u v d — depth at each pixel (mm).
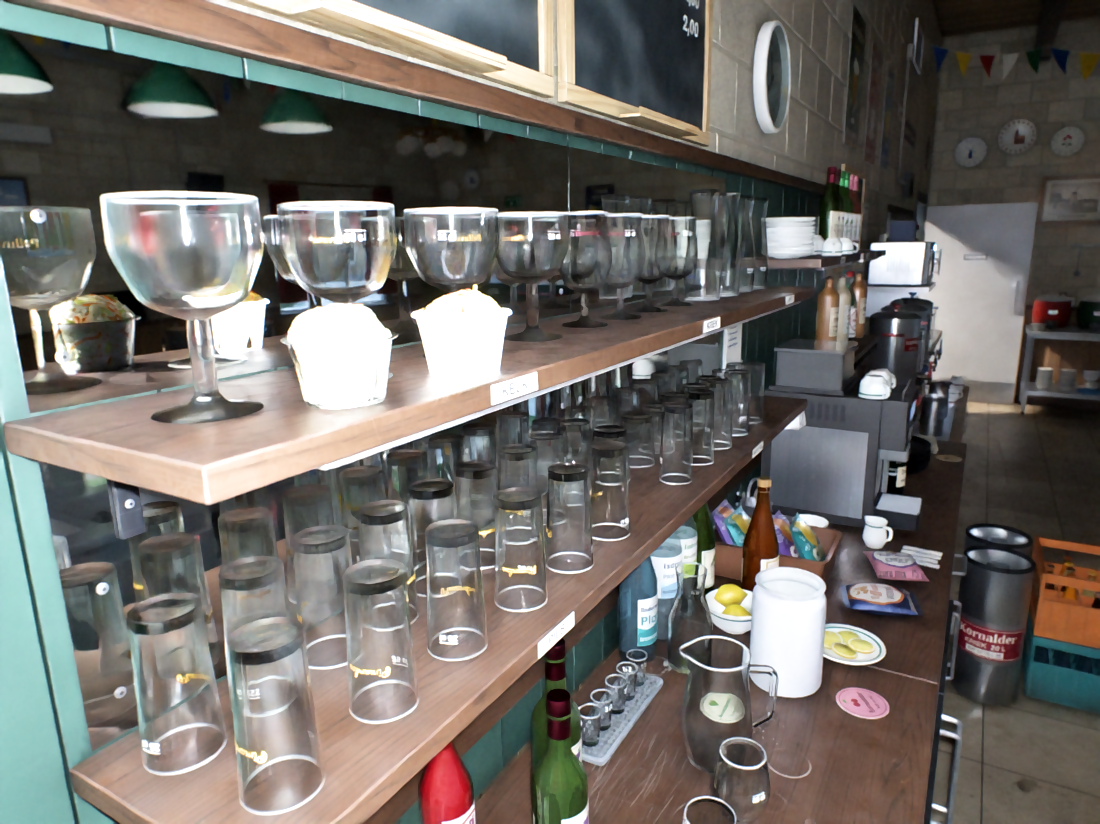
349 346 550
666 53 1543
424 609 867
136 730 658
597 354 851
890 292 4457
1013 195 7490
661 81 1536
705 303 1454
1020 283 7505
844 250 2447
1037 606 2773
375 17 764
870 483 2169
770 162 2367
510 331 1047
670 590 1597
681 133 1579
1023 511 4779
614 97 1359
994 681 2790
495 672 737
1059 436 6536
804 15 2557
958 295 7807
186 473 434
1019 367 7763
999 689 2794
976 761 2518
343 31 787
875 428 2130
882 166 4597
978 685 2819
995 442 6379
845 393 2191
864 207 4164
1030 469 5630
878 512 2188
